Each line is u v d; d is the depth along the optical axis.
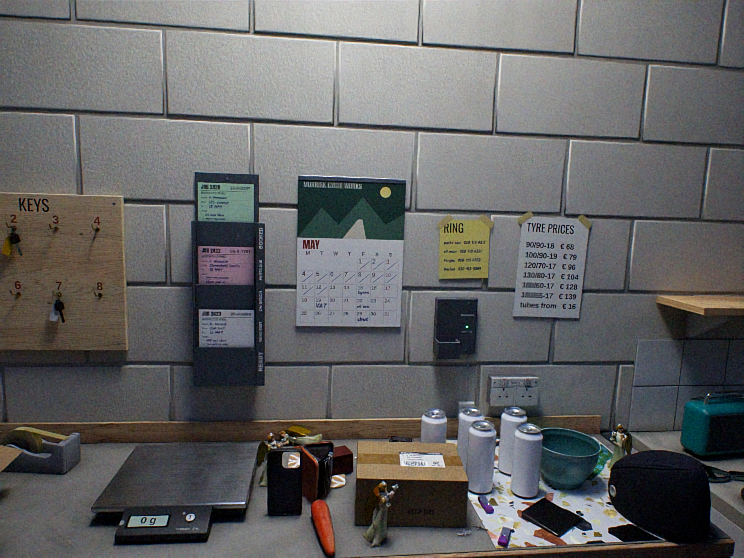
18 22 1.281
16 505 1.129
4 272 1.341
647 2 1.451
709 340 1.614
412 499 1.094
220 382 1.414
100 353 1.420
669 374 1.615
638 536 1.090
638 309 1.582
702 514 1.053
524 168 1.480
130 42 1.317
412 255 1.478
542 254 1.517
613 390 1.612
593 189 1.510
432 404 1.550
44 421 1.427
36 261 1.346
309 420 1.498
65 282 1.362
